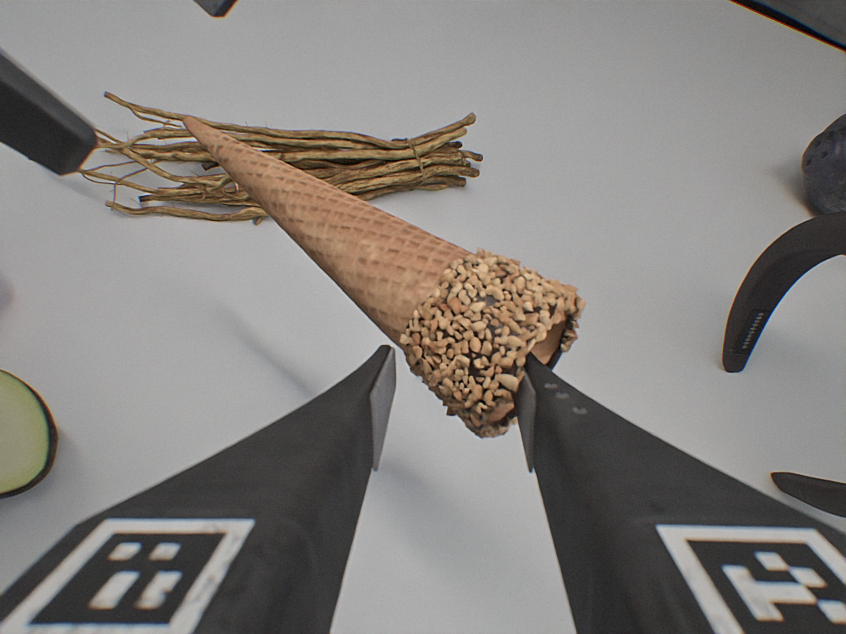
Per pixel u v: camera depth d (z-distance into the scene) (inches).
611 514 2.78
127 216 16.67
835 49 25.81
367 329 15.21
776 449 14.30
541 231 17.86
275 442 3.54
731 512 2.70
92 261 15.65
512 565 12.17
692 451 14.06
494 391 5.24
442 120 20.55
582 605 2.96
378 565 11.93
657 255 17.72
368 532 12.28
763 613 2.08
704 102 22.64
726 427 14.52
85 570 2.32
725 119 22.11
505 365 5.13
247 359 14.38
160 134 16.81
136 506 2.78
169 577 2.28
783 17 58.50
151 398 13.57
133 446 12.89
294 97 20.51
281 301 15.47
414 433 13.66
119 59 20.78
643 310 16.43
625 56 24.05
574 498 3.20
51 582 2.27
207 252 16.19
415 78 21.85
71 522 11.89
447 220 17.76
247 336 14.76
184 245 16.26
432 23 24.17
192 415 13.42
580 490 3.14
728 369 15.34
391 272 6.02
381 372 5.25
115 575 2.30
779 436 14.52
